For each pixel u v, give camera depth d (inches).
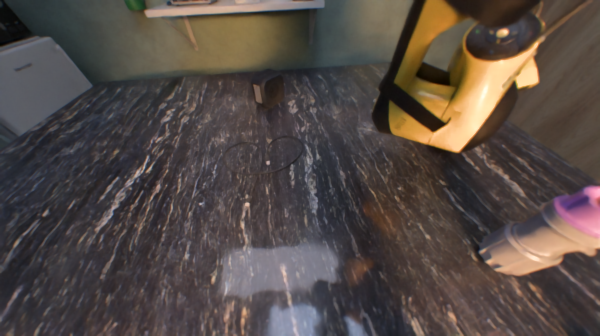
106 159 20.45
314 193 16.42
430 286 11.52
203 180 17.92
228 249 13.49
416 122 12.25
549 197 15.27
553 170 17.08
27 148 22.29
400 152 19.40
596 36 30.65
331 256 12.90
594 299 10.81
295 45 48.08
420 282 11.68
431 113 11.14
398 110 12.55
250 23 44.56
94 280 12.49
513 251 10.33
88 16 42.90
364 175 17.55
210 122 24.48
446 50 49.83
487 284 11.48
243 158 19.72
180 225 14.89
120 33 45.33
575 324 10.13
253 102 27.54
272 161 19.26
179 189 17.30
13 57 35.28
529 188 15.91
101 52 48.11
